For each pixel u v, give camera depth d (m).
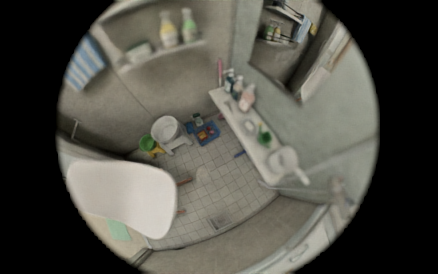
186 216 0.644
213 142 1.010
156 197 0.408
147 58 0.290
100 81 0.260
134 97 0.488
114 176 0.325
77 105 0.207
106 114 0.415
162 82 0.533
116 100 0.410
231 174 0.853
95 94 0.278
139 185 0.423
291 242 0.192
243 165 0.894
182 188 0.776
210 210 0.685
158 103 0.650
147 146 0.810
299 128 0.374
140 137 0.823
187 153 0.946
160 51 0.322
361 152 0.102
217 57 0.573
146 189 0.423
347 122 0.150
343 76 0.119
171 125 0.816
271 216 0.499
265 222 0.471
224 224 0.617
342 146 0.181
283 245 0.202
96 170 0.224
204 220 0.634
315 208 0.285
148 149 0.725
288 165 0.413
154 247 0.408
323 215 0.155
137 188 0.412
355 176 0.116
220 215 0.663
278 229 0.337
